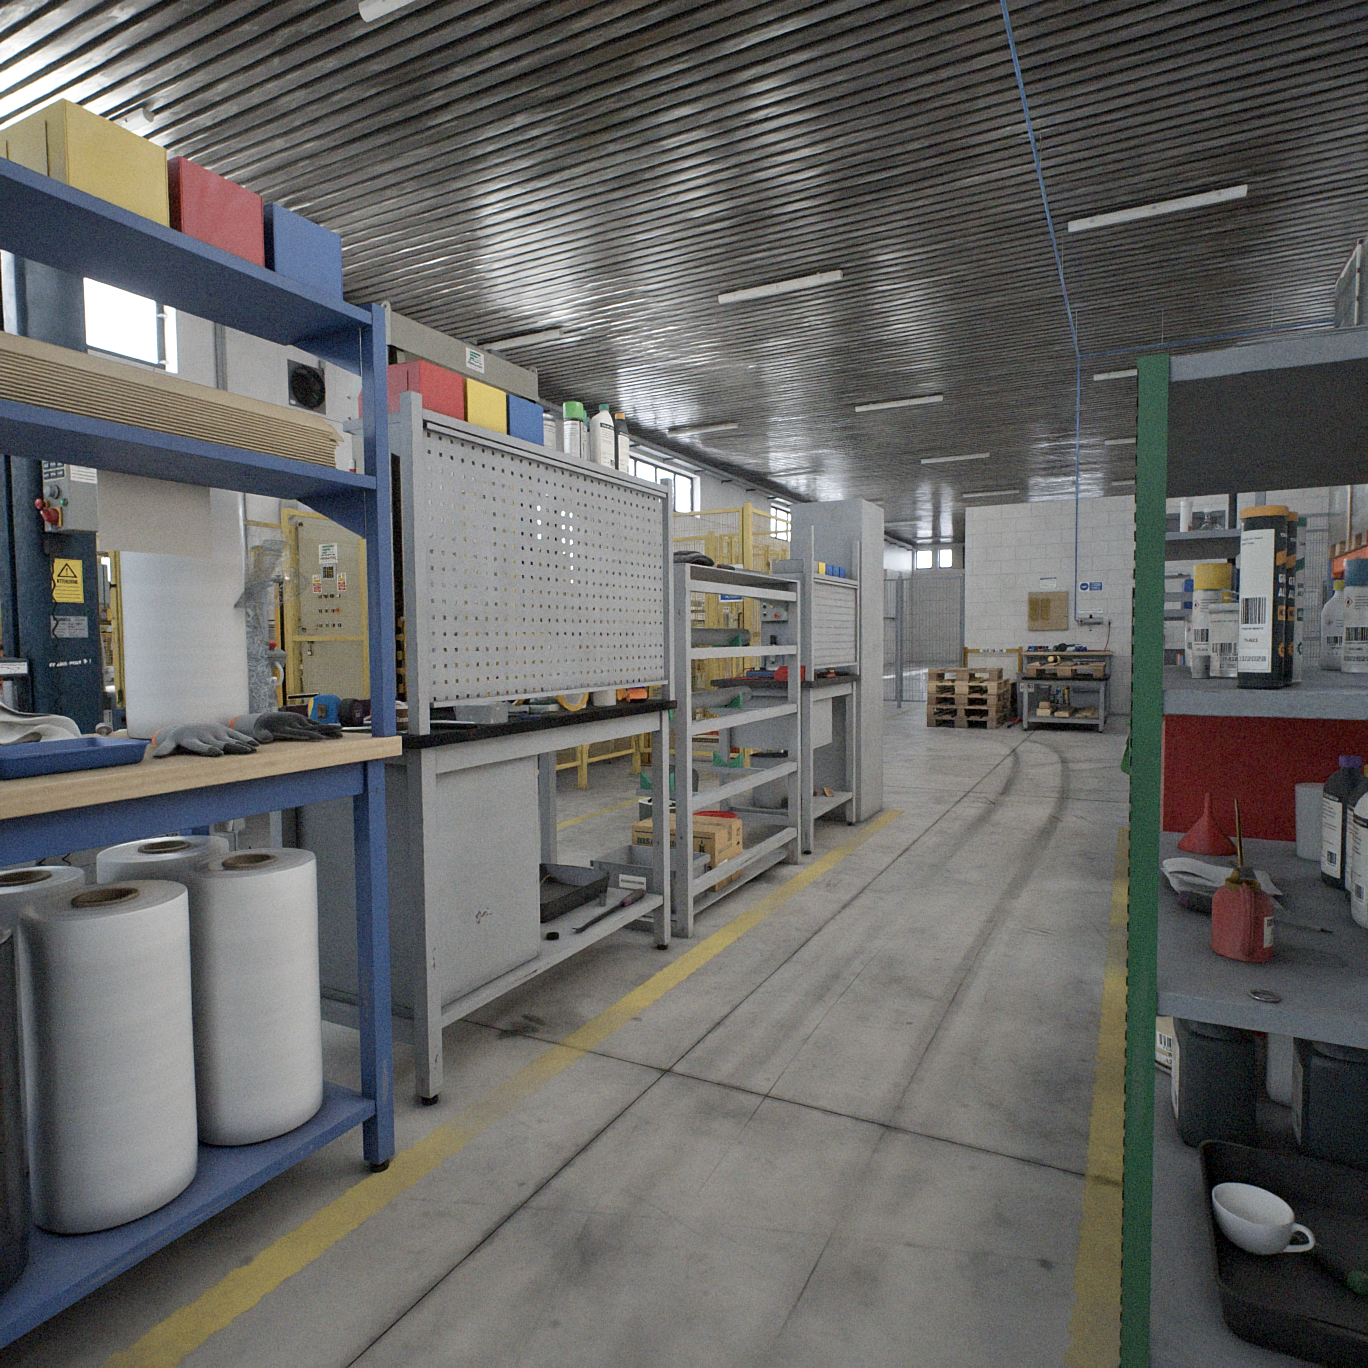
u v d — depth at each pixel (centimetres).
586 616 260.8
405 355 768.7
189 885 161.1
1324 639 171.0
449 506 208.3
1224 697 111.2
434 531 204.0
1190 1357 118.1
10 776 125.3
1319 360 104.9
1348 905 152.3
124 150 131.4
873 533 531.2
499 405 228.4
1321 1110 156.4
